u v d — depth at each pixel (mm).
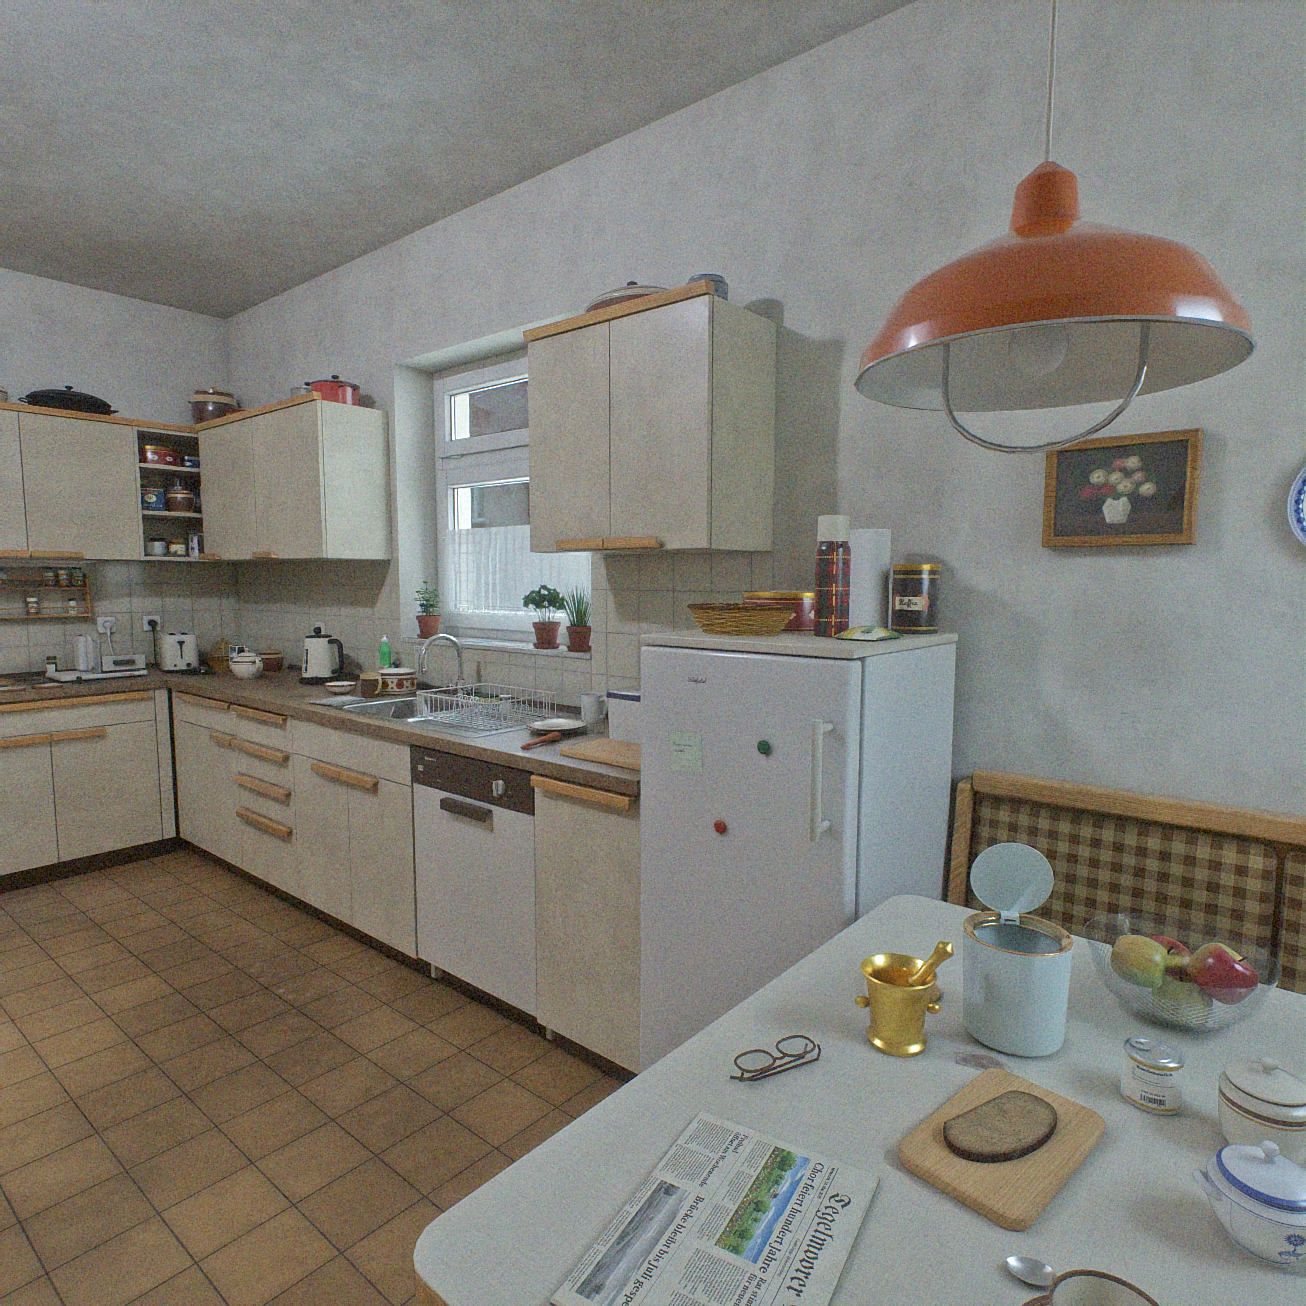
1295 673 1649
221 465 3989
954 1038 1116
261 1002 2646
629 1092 998
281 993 2703
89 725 3692
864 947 1389
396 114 2533
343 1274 1617
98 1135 2016
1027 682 1980
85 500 3843
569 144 2706
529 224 2963
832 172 2203
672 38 2172
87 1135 2016
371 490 3582
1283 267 1614
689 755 1861
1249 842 1689
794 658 1672
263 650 4162
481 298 3162
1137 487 1775
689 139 2491
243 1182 1862
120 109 2509
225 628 4679
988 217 1958
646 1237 770
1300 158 1585
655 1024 1993
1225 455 1696
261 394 4364
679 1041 1946
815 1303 701
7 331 3841
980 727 2060
